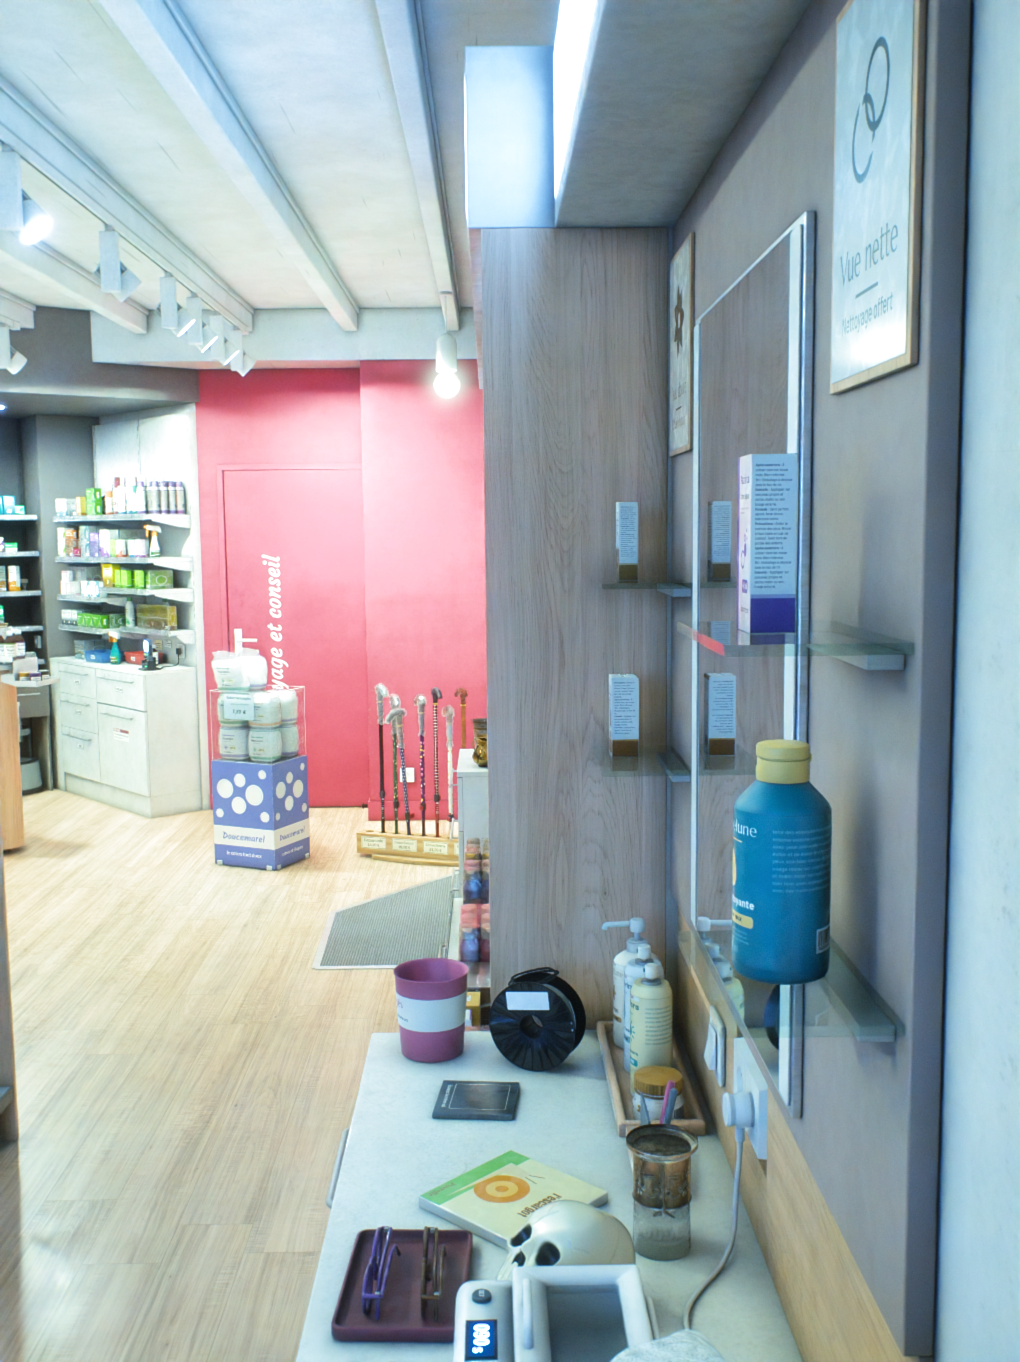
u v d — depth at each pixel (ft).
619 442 6.681
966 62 2.716
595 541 6.736
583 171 5.525
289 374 25.965
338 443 26.133
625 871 6.937
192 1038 14.808
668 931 6.978
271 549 26.359
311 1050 14.432
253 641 26.377
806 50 3.796
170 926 19.005
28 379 23.927
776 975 3.234
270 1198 11.249
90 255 19.626
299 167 14.970
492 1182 5.302
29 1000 16.064
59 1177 11.653
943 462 2.809
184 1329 9.417
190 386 25.857
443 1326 4.406
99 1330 9.416
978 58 2.690
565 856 6.923
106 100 12.570
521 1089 6.287
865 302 3.158
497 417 6.658
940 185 2.743
